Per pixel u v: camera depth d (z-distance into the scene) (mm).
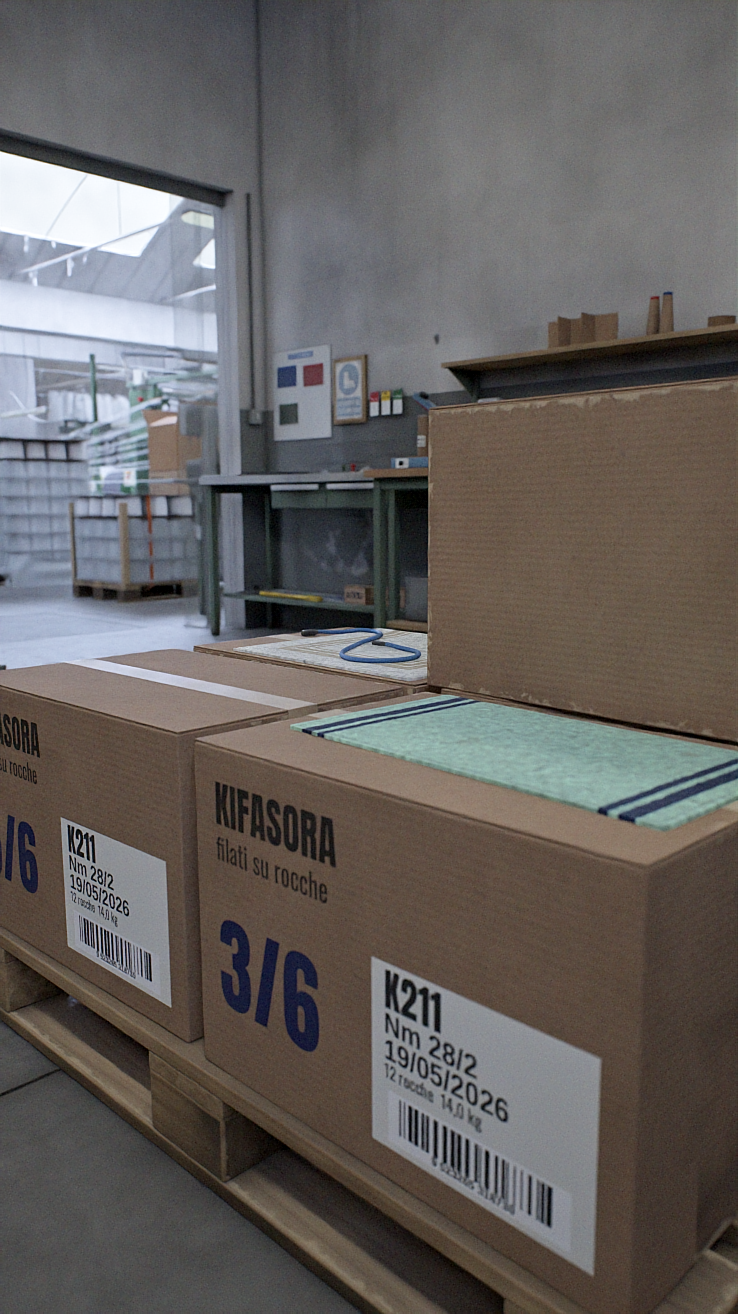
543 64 4373
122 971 1239
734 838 782
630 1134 724
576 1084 753
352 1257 991
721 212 3894
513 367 4670
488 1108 820
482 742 1022
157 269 14565
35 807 1353
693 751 983
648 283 4143
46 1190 1123
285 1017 1005
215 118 5503
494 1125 818
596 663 1153
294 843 962
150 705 1239
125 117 5128
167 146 5314
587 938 730
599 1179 749
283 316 5760
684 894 732
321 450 5665
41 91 4808
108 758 1203
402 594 4934
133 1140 1209
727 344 3938
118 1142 1206
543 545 1191
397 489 4482
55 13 4815
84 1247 1037
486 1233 840
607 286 4278
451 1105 851
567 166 4347
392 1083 901
